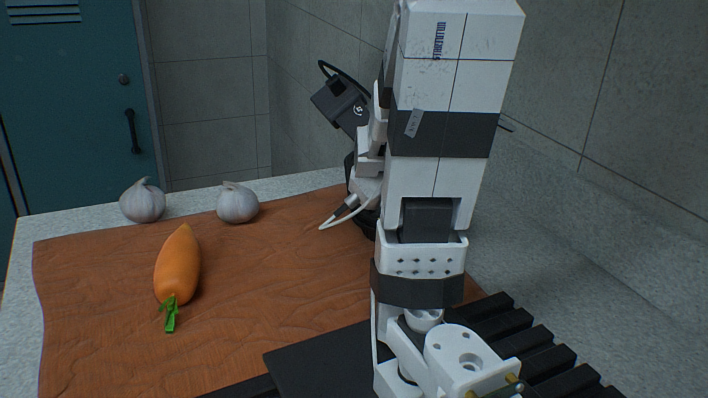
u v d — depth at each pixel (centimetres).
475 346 29.5
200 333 46.1
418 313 31.8
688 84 47.1
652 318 50.7
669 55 48.2
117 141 117.5
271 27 161.1
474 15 23.0
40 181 114.4
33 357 42.9
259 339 45.8
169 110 166.0
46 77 105.7
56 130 111.1
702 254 46.8
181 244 50.6
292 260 56.2
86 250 56.0
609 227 55.6
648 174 52.3
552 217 63.1
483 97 25.8
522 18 23.2
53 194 116.9
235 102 173.9
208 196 67.7
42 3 99.4
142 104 116.1
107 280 51.8
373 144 38.9
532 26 63.2
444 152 27.7
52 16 101.3
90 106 111.7
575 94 59.0
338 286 52.7
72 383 40.6
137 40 109.8
